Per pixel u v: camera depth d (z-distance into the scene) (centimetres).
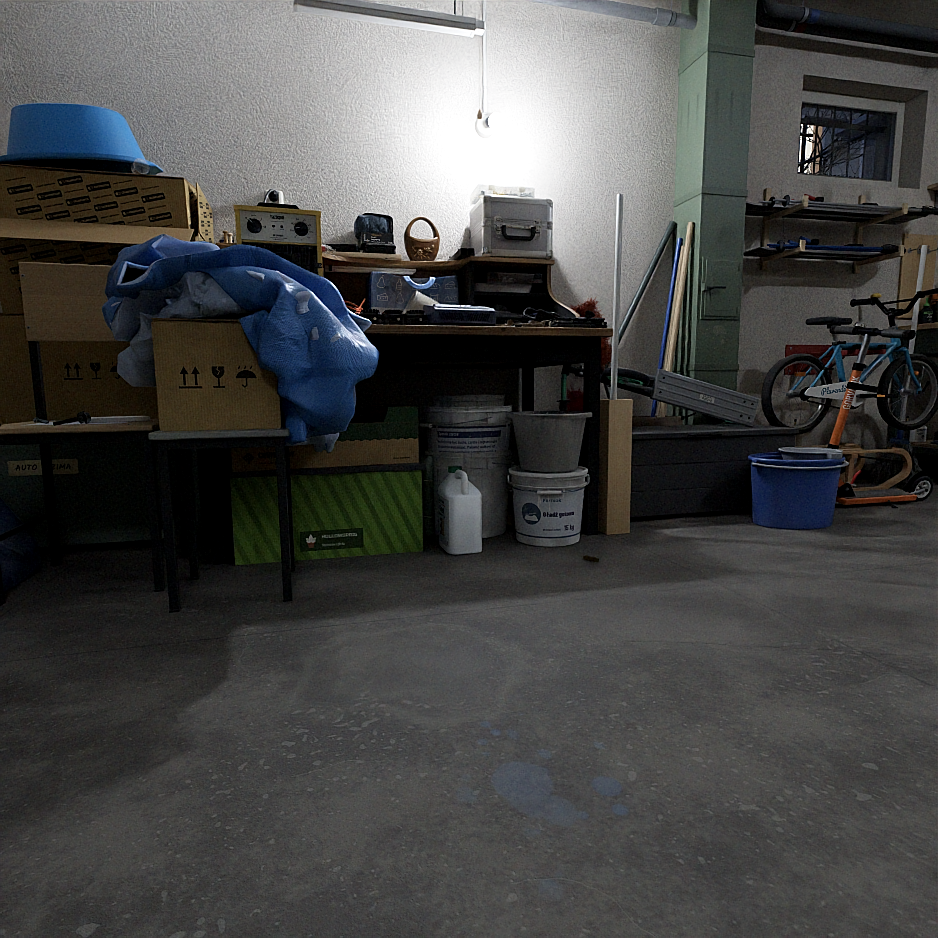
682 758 89.9
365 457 199.1
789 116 310.2
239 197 250.5
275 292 143.8
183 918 63.9
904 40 303.9
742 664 119.9
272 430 150.8
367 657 124.6
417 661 122.5
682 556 195.9
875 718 100.4
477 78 268.8
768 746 92.7
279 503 154.6
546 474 203.5
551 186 283.2
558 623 141.4
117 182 203.9
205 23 240.1
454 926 62.4
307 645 130.8
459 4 263.2
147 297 151.8
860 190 326.3
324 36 251.3
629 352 303.7
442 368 273.2
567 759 89.8
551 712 102.8
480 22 216.8
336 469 193.9
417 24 212.4
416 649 128.1
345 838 74.7
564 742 94.1
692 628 137.8
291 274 152.7
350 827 76.5
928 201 338.3
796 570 180.1
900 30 294.4
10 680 117.0
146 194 206.6
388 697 108.4
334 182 259.0
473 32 217.2
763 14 283.0
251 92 247.0
